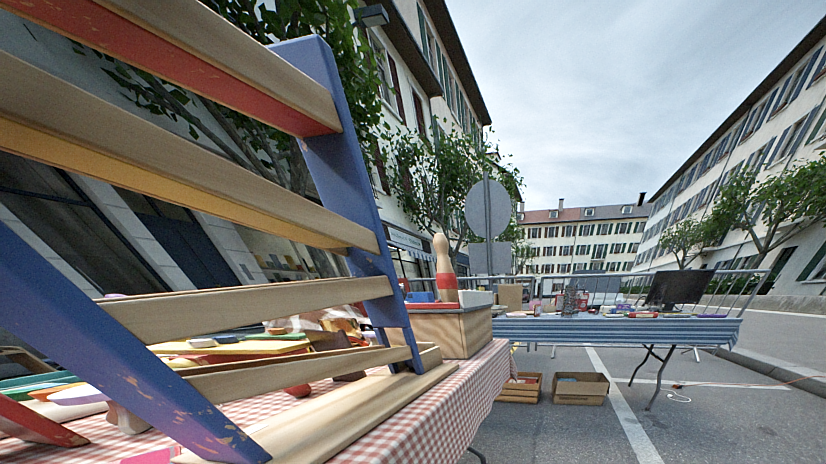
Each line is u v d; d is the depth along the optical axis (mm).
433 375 387
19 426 208
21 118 91
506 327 1415
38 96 93
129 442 238
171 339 134
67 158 113
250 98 164
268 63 156
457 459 418
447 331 475
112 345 114
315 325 635
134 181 131
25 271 94
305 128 202
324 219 206
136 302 121
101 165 118
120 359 118
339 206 249
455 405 376
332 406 283
